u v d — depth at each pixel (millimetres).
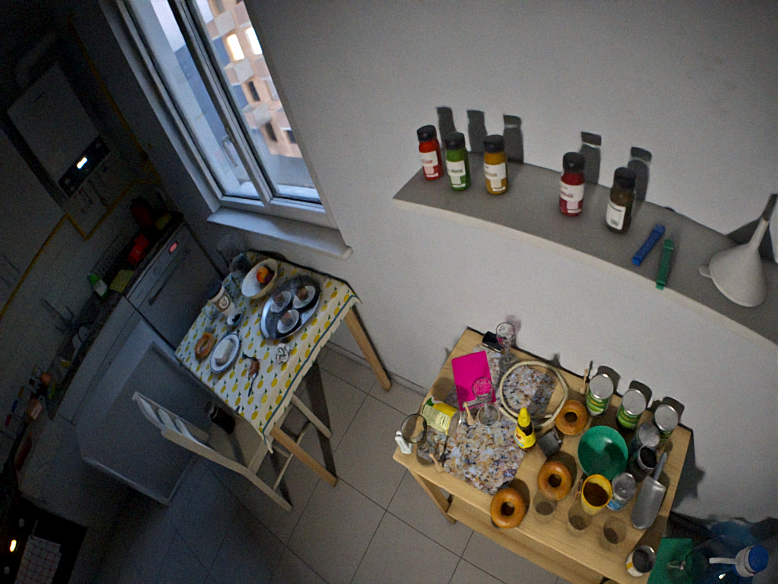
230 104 917
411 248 1135
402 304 1446
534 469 1140
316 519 1876
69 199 1047
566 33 459
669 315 869
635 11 384
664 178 604
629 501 1091
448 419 1124
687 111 480
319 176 1011
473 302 1224
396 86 661
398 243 1142
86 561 1590
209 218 1521
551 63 515
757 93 393
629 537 1053
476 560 1781
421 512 1876
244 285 1456
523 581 1737
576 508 1091
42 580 1165
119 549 1803
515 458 1151
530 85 567
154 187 1563
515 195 672
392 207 1011
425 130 622
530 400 1220
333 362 2241
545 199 664
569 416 1198
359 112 752
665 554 1458
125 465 1531
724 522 1557
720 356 876
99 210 1390
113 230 1558
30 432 1161
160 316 1850
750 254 518
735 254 539
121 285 1497
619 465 1110
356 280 1457
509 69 553
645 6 371
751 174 504
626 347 1042
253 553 1809
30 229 853
